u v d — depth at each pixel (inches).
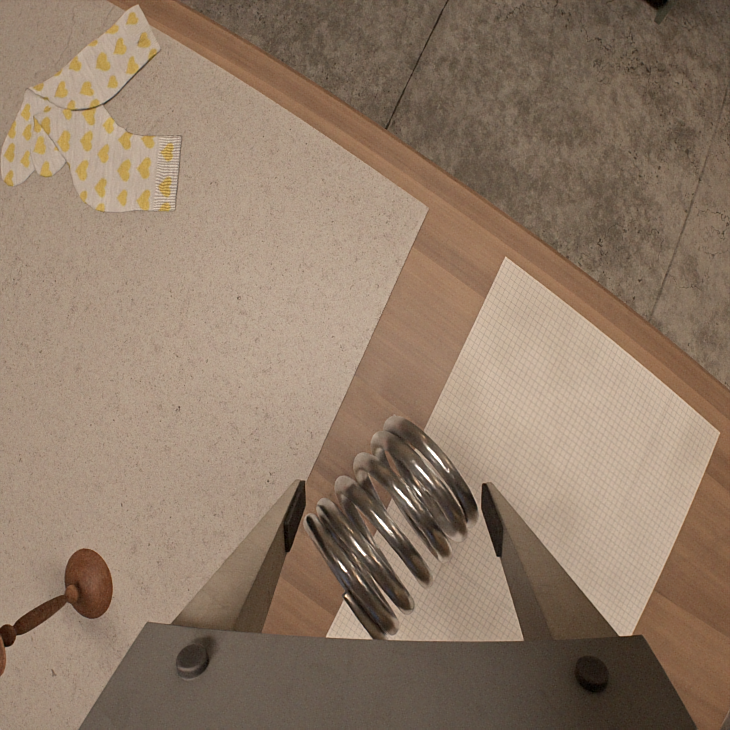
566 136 45.57
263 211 16.38
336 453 16.14
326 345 16.14
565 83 45.73
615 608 15.55
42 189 16.81
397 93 46.43
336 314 16.16
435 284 16.16
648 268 44.84
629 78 45.46
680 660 15.38
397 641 3.28
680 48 45.30
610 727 2.52
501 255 16.09
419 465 7.02
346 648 3.23
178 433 16.28
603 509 15.68
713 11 45.24
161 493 16.24
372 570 6.57
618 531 15.63
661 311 44.66
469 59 46.22
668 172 45.01
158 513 16.23
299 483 7.58
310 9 47.11
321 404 16.09
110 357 16.47
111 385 16.44
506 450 15.88
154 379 16.37
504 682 2.91
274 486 16.08
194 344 16.34
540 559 5.39
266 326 16.25
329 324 16.16
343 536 6.76
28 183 16.85
